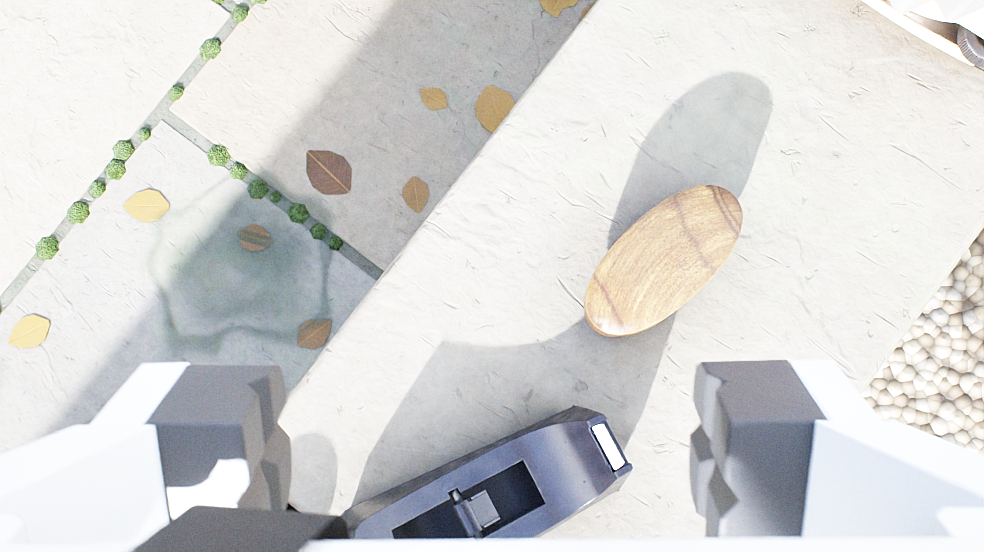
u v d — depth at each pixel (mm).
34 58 1152
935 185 540
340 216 1117
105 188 1131
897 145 543
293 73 1140
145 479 91
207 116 1137
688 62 553
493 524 519
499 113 1125
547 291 539
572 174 547
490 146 551
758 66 551
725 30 555
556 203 545
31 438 1098
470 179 549
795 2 555
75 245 1124
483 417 532
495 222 545
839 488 90
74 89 1146
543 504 496
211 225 1122
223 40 1150
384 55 1139
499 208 546
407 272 543
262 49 1145
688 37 555
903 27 549
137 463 90
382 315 541
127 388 99
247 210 1123
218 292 1112
